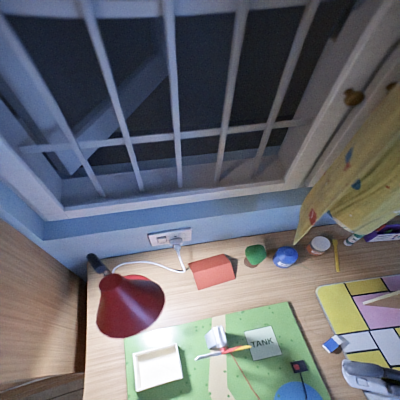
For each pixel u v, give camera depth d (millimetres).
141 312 486
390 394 727
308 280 858
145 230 763
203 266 843
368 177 563
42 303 698
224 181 698
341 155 533
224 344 617
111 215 755
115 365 733
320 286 846
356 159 438
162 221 750
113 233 744
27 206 666
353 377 718
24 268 641
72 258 840
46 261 753
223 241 916
